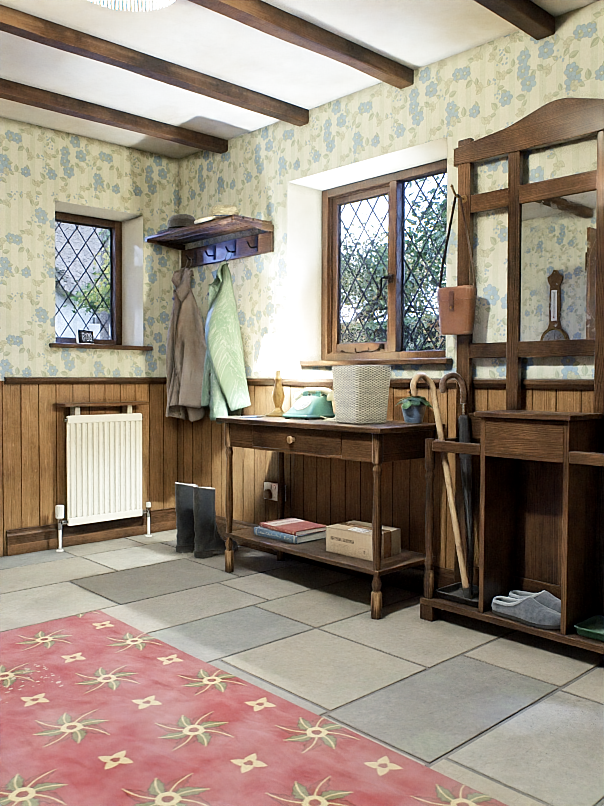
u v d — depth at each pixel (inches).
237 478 163.69
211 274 169.32
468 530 114.05
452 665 94.80
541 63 108.74
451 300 114.87
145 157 171.97
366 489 135.76
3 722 78.08
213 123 153.05
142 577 136.19
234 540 158.62
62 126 154.87
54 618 112.72
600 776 68.11
